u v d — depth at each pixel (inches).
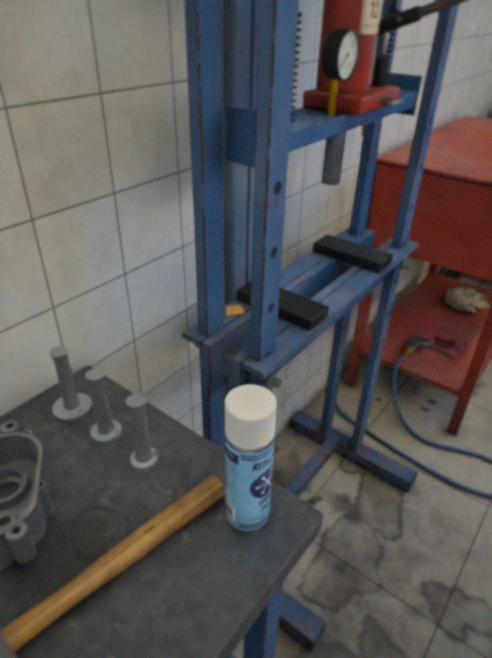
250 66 36.34
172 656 19.97
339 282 42.82
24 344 30.56
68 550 23.65
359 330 72.88
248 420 20.19
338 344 58.88
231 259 43.54
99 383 27.13
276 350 34.53
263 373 32.45
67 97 26.96
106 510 25.48
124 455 28.53
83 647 20.19
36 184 27.36
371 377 58.00
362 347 75.20
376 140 46.36
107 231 32.50
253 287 30.51
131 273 35.63
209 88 26.94
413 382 80.35
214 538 24.31
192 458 28.44
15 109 25.00
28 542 22.16
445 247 58.87
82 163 29.18
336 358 60.08
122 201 32.59
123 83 29.41
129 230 33.99
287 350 34.55
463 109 83.35
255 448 21.18
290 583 52.67
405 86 41.34
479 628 49.27
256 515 23.90
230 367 38.15
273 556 23.59
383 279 51.10
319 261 46.14
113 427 29.54
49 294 30.68
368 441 69.58
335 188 56.37
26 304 29.64
